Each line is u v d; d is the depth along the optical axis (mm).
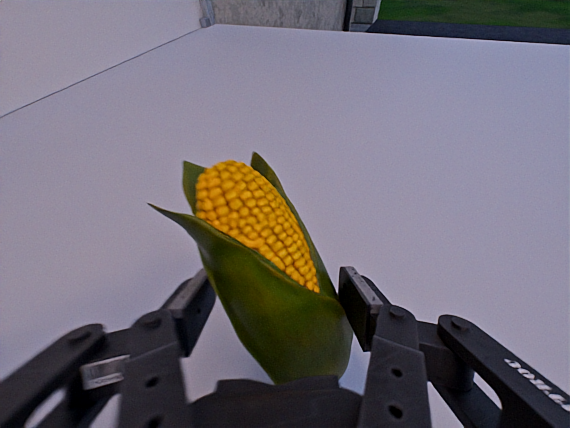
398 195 268
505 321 180
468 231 232
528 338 172
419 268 211
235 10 1046
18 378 50
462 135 331
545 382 51
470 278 203
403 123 361
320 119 384
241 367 172
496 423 59
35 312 209
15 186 326
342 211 259
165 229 260
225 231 83
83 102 490
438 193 266
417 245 226
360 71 495
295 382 52
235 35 734
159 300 209
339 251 228
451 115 366
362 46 592
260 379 167
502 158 296
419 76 461
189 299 84
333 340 98
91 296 216
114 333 71
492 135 327
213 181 86
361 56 549
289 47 626
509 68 457
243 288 85
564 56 474
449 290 197
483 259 213
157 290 215
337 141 342
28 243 260
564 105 362
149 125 410
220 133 378
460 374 66
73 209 290
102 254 244
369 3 3126
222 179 86
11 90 473
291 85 474
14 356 188
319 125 373
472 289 197
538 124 336
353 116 383
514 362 56
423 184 277
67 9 508
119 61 630
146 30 666
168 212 75
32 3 461
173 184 307
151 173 324
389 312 75
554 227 229
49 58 507
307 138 352
